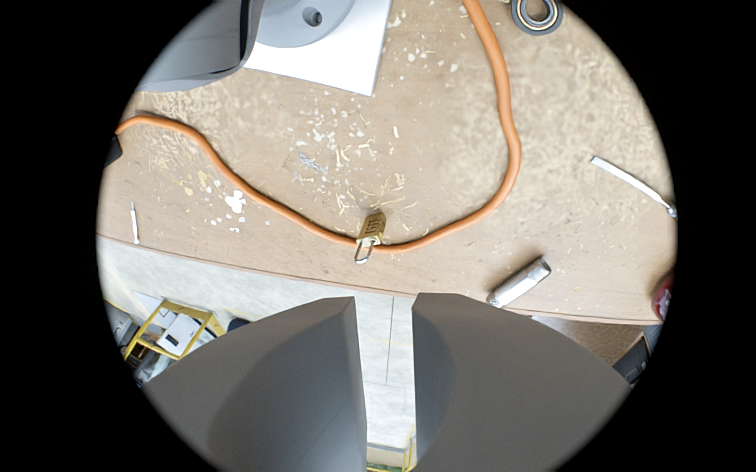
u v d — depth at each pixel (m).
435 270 0.292
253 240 0.311
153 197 0.294
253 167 0.243
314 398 0.055
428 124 0.193
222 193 0.271
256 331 0.052
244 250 0.327
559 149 0.186
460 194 0.226
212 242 0.329
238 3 0.077
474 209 0.233
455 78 0.169
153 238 0.352
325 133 0.210
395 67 0.171
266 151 0.230
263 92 0.195
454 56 0.161
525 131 0.183
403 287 0.320
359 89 0.175
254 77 0.188
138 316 3.289
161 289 2.455
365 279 0.323
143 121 0.211
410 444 4.618
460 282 0.298
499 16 0.140
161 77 0.066
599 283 0.264
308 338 0.054
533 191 0.212
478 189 0.220
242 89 0.195
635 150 0.172
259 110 0.205
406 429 4.253
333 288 1.856
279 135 0.218
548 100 0.166
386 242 0.277
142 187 0.287
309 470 0.050
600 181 0.194
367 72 0.168
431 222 0.250
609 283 0.261
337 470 0.062
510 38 0.147
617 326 0.986
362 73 0.168
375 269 0.307
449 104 0.181
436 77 0.171
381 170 0.224
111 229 0.366
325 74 0.172
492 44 0.145
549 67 0.153
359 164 0.223
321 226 0.277
